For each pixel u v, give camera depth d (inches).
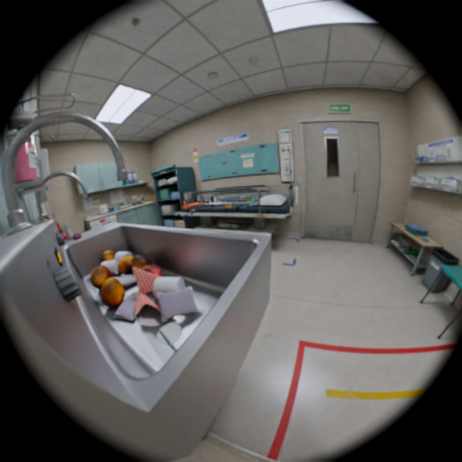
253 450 10.13
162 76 47.15
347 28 16.80
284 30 25.33
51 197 63.37
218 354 8.33
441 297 23.84
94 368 2.56
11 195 3.39
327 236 94.75
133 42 22.54
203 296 24.41
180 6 14.25
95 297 22.34
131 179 120.13
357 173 72.34
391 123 49.14
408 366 14.08
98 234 32.78
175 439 3.56
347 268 61.24
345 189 79.43
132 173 120.45
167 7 13.51
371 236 79.01
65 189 73.04
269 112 82.66
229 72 53.05
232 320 10.09
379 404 10.68
